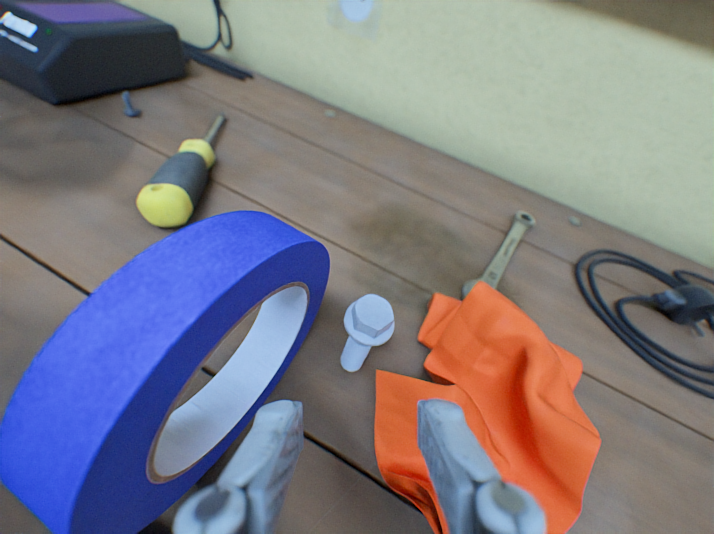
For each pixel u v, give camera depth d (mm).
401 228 290
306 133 380
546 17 321
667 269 348
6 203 212
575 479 130
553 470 138
